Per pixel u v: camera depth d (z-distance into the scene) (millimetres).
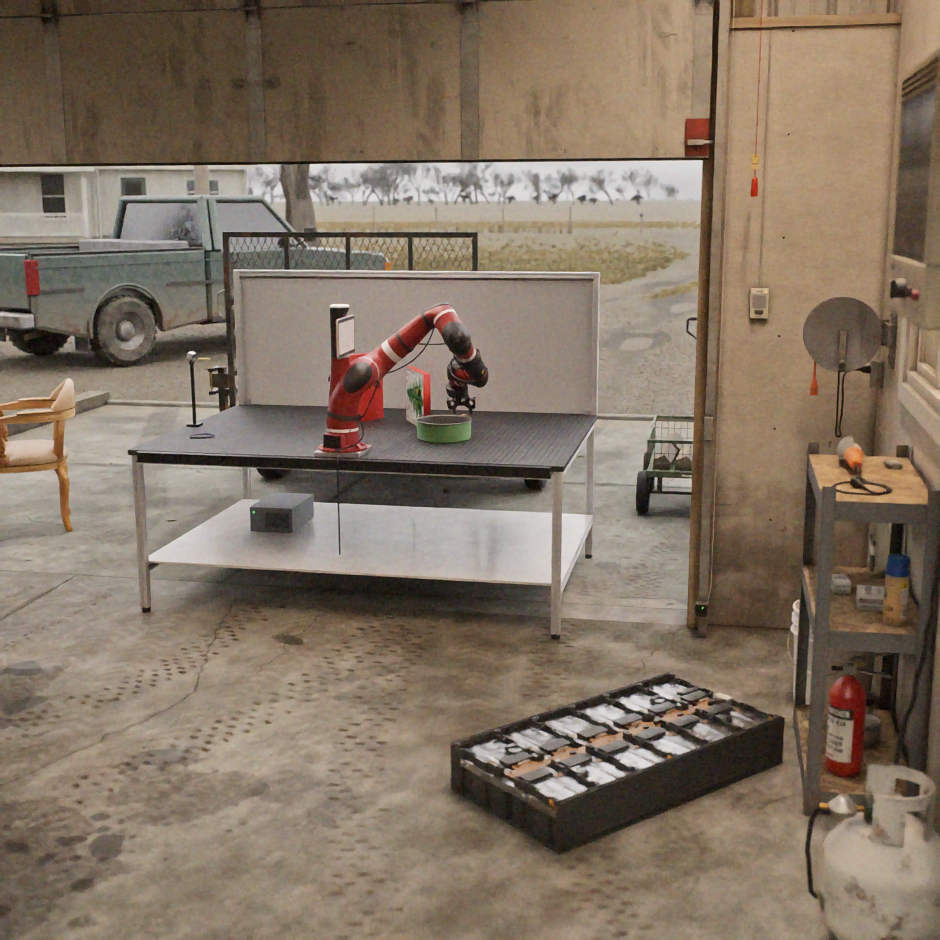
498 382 6388
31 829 3658
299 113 5197
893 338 4578
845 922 2907
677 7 4828
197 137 5303
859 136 4881
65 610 5635
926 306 2574
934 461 3672
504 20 4963
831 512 3529
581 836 3548
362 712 4493
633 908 3238
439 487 8057
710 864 3452
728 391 5177
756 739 3972
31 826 3676
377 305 6434
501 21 4966
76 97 5371
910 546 4060
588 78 4946
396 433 5813
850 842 2926
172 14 5217
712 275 4949
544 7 4924
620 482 8183
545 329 6285
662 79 4892
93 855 3511
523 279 6256
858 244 4962
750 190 5000
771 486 5222
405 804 3803
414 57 5060
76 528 7065
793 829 3643
